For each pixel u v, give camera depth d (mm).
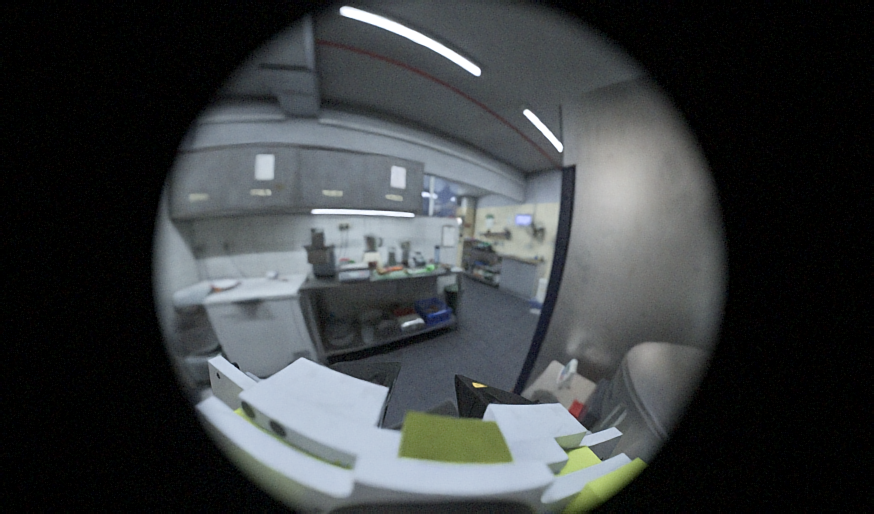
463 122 1669
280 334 970
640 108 213
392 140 1629
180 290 598
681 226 209
